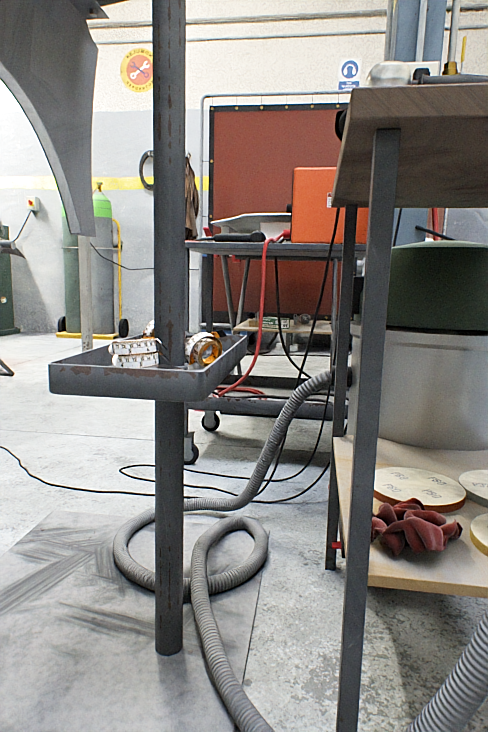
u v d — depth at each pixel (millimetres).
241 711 727
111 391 616
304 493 1554
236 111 3254
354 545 581
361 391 551
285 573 1131
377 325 537
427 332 1001
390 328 1051
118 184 5122
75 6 1068
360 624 596
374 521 652
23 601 1006
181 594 869
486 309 978
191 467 1742
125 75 4936
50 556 1166
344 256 1030
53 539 1240
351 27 4592
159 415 802
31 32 986
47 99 1067
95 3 1054
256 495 1439
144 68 4900
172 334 778
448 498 766
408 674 853
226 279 2430
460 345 981
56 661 854
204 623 890
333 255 1877
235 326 2707
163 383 605
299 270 3368
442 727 496
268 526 1342
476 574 592
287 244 1579
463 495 778
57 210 5256
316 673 849
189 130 4938
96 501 1465
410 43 1316
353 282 1137
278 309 2061
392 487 801
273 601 1033
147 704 773
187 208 4932
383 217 518
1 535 1265
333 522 1127
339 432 1092
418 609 1021
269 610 1004
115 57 4924
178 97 724
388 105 475
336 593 1064
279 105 3212
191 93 4879
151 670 839
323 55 4662
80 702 774
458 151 588
